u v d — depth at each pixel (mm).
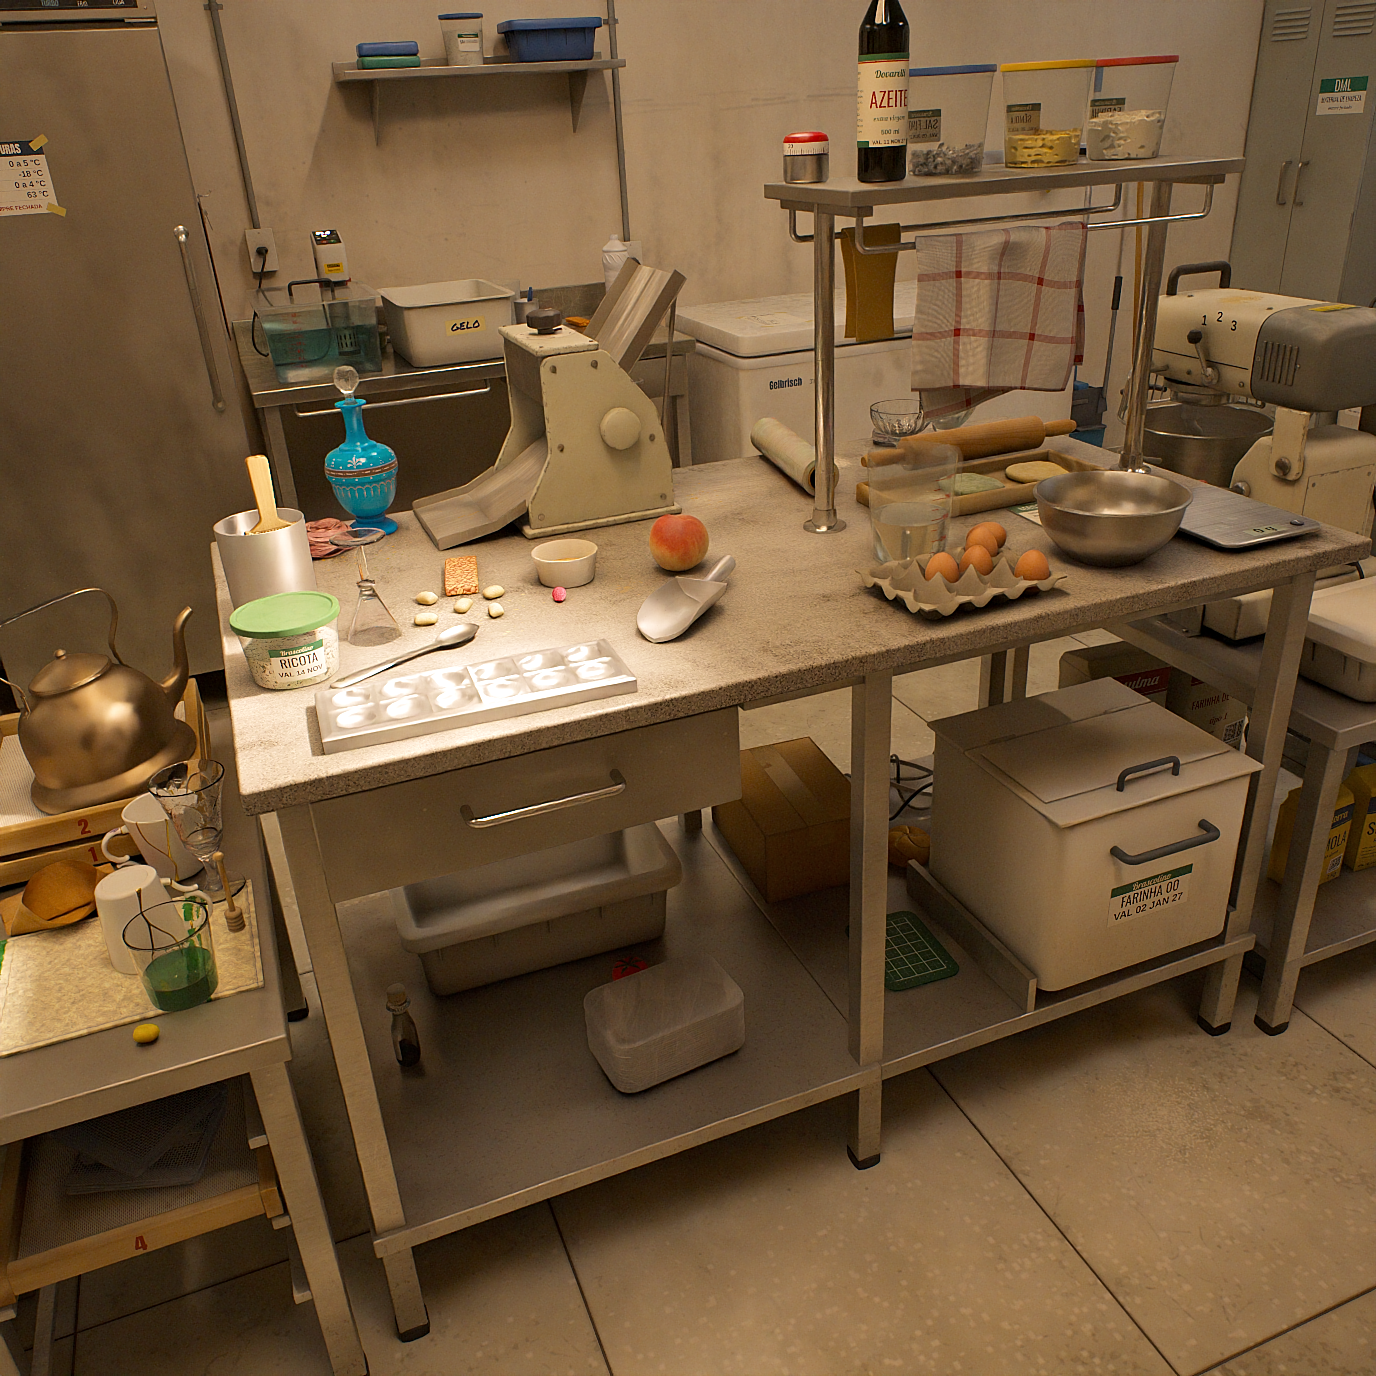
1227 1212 1725
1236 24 4460
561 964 1974
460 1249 1734
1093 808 1686
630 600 1551
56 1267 1314
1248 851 1874
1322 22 4256
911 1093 1960
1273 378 1915
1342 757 1805
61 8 2562
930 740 3018
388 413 3863
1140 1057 2006
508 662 1354
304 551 1495
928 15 4012
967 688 3268
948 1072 1997
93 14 2588
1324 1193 1745
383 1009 1896
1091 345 4784
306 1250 1428
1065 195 4474
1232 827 1802
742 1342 1582
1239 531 1616
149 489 3004
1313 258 4490
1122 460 1937
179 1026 1303
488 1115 1684
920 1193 1781
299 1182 1385
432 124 3580
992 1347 1558
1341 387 1868
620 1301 1645
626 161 3832
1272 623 1729
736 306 3919
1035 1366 1532
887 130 1524
